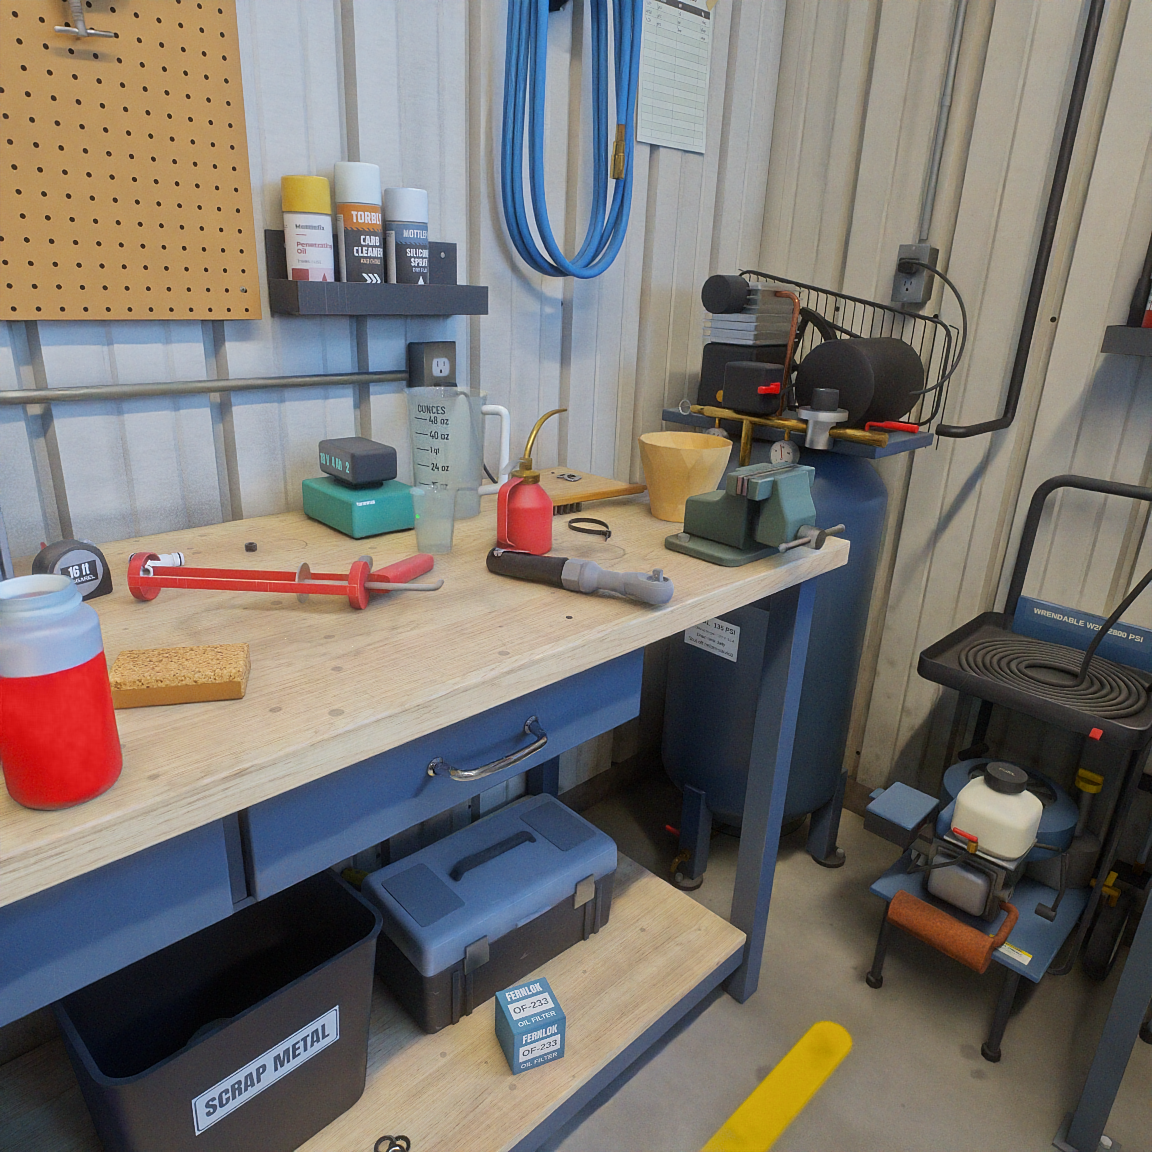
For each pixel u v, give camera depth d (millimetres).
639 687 1052
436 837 1755
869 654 2033
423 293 1281
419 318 1392
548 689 928
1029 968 1396
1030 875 1606
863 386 1458
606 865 1458
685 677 1771
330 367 1303
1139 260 1481
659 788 2218
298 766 680
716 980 1479
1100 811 1724
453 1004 1283
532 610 968
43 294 994
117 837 588
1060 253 1573
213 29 1045
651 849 1979
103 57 973
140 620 896
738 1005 1561
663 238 1753
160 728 691
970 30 1590
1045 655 1584
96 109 982
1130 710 1380
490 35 1344
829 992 1599
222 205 1107
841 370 1480
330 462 1232
